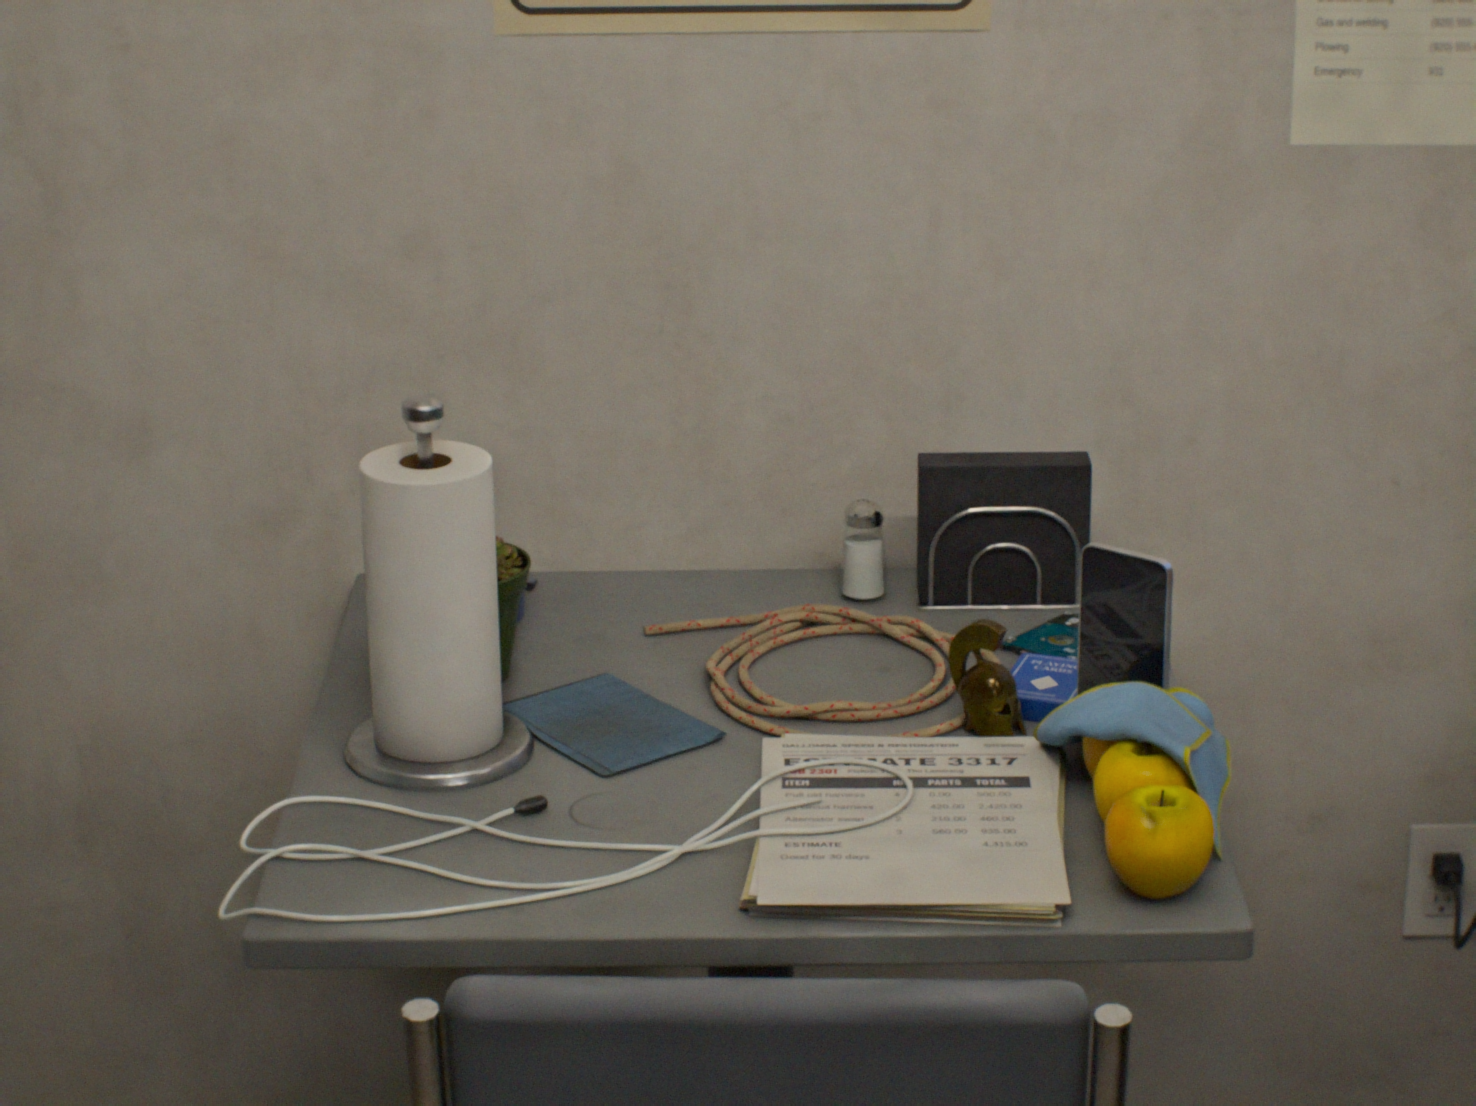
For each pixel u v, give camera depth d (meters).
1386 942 2.962
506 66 2.675
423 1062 1.827
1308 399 2.775
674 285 2.741
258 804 2.916
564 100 2.685
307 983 2.981
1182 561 2.829
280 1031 3.000
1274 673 2.866
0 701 2.881
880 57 2.671
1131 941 2.163
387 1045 3.004
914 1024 1.805
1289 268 2.733
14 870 2.942
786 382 2.772
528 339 2.759
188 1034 3.001
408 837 2.312
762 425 2.786
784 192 2.712
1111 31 2.662
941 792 2.339
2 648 2.863
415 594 2.355
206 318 2.753
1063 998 1.803
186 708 2.883
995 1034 1.805
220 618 2.852
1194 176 2.705
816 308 2.748
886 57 2.671
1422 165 2.700
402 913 2.189
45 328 2.757
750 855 2.278
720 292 2.743
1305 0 2.650
